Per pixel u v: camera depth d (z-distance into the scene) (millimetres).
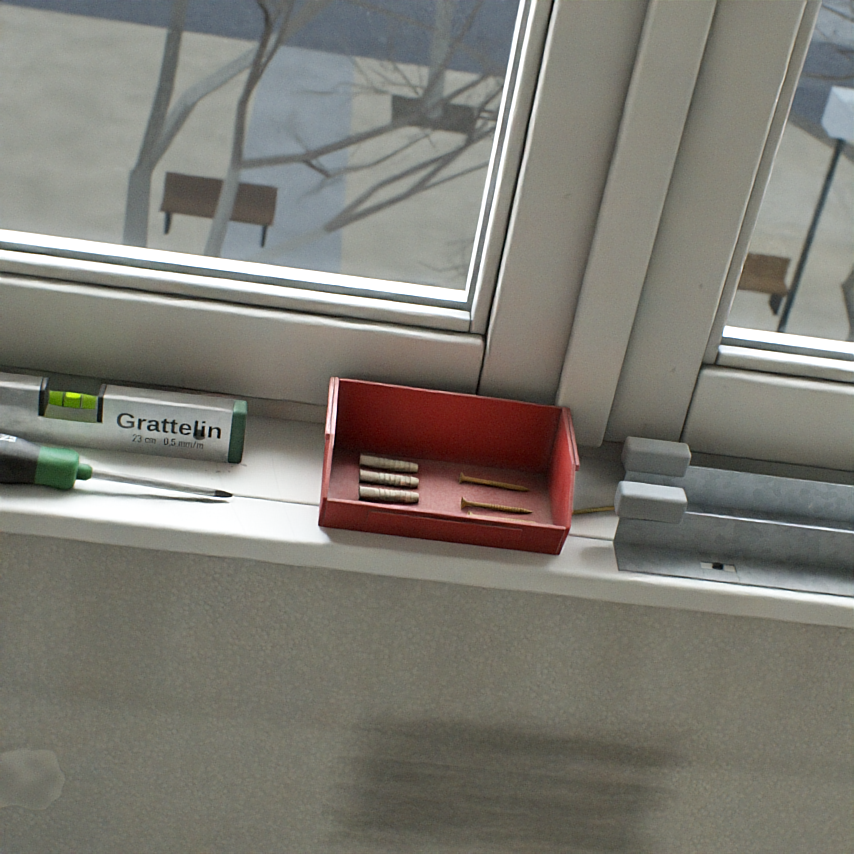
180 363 1061
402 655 1098
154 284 1039
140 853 1201
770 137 991
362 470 1061
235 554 992
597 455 1132
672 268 1029
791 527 1037
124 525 978
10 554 1044
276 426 1098
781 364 1082
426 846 1203
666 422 1094
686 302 1043
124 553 1045
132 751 1143
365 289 1063
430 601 1072
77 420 1027
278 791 1168
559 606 1077
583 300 1024
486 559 1003
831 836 1205
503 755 1152
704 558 1040
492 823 1191
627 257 1006
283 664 1101
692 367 1070
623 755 1155
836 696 1127
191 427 1032
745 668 1111
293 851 1203
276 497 1025
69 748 1141
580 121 972
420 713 1128
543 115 969
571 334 1045
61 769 1152
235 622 1079
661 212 1007
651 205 986
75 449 1035
